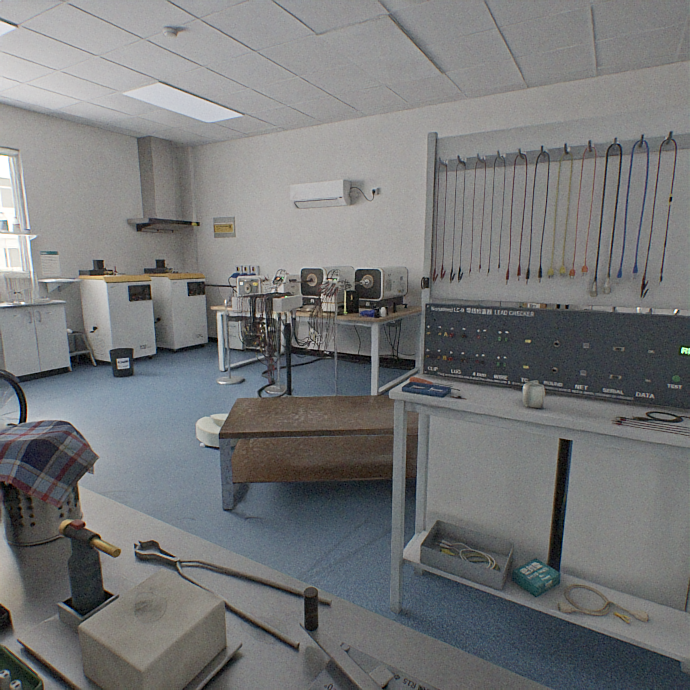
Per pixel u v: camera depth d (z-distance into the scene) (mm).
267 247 6514
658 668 1508
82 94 4727
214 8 3100
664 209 1352
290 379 4173
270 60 3904
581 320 1459
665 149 1326
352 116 5456
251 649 571
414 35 3474
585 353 1468
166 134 6251
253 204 6518
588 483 1633
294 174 6091
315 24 3312
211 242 7047
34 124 5301
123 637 495
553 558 2061
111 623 514
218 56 3837
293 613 629
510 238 1545
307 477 2479
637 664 1523
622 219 1408
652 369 1383
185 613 529
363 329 5937
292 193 5906
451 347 1691
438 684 525
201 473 2875
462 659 557
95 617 523
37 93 4699
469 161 1605
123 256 6415
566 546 1707
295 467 2598
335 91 4640
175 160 7006
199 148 6864
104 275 5737
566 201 1477
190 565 728
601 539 1641
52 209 5555
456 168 1631
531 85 4477
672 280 1369
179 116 5458
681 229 1339
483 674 537
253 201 6510
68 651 554
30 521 772
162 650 479
